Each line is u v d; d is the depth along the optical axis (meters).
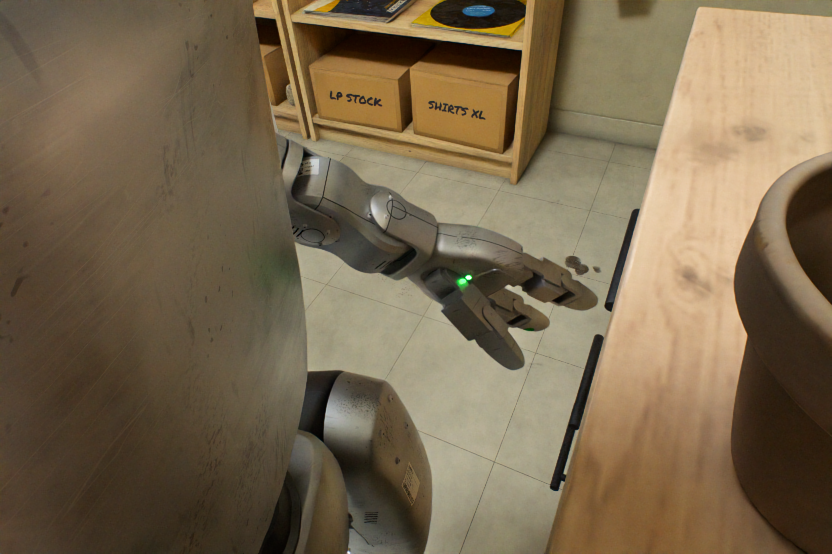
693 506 0.177
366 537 0.456
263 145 0.150
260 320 0.155
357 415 0.382
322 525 0.281
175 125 0.095
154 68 0.085
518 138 1.654
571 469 0.190
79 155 0.072
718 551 0.167
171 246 0.101
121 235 0.086
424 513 0.463
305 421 0.361
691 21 1.590
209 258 0.117
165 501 0.116
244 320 0.142
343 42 1.982
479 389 1.207
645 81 1.758
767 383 0.140
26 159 0.064
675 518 0.174
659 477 0.184
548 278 0.425
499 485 1.046
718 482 0.182
